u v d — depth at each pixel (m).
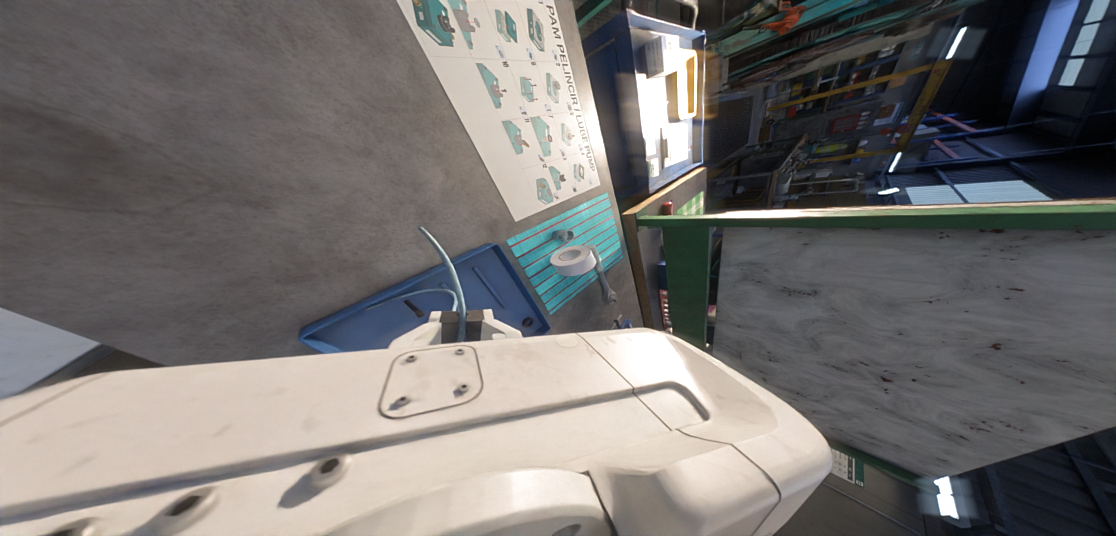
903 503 1.862
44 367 0.235
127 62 0.153
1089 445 2.009
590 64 0.571
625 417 0.065
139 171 0.163
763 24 1.734
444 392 0.065
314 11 0.199
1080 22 6.913
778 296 0.578
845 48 2.741
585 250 0.427
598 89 0.598
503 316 0.408
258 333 0.219
